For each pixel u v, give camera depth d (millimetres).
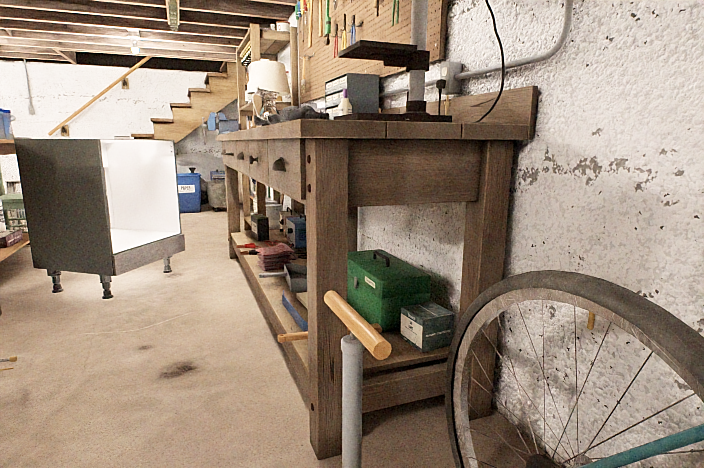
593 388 1054
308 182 1066
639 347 939
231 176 3102
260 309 2249
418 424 1334
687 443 454
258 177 1674
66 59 5411
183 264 3070
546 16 1108
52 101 5676
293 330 1528
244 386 1538
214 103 5584
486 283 1261
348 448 724
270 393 1496
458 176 1185
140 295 2445
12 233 2709
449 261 1604
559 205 1111
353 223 2320
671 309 870
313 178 1023
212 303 2329
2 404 1422
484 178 1193
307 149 1054
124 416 1365
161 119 5359
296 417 1365
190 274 2838
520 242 1252
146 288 2562
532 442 1255
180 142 6328
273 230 3268
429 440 1262
